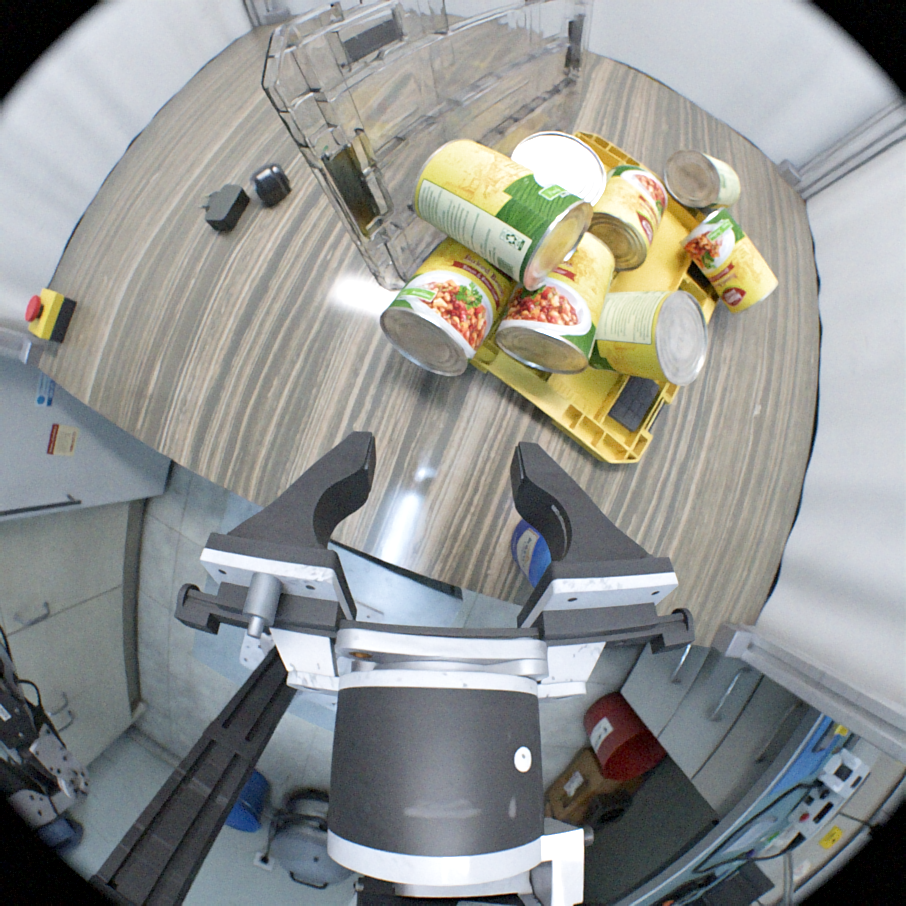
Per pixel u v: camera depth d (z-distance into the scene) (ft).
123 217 1.071
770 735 1.105
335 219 1.130
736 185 0.983
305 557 0.315
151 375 1.093
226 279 1.110
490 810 0.168
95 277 1.066
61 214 0.885
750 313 1.212
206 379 1.107
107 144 0.881
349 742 0.215
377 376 1.137
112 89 0.592
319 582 0.304
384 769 0.189
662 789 2.906
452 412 1.148
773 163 1.257
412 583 1.964
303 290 1.125
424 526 1.142
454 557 1.146
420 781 0.180
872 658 0.509
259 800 2.900
